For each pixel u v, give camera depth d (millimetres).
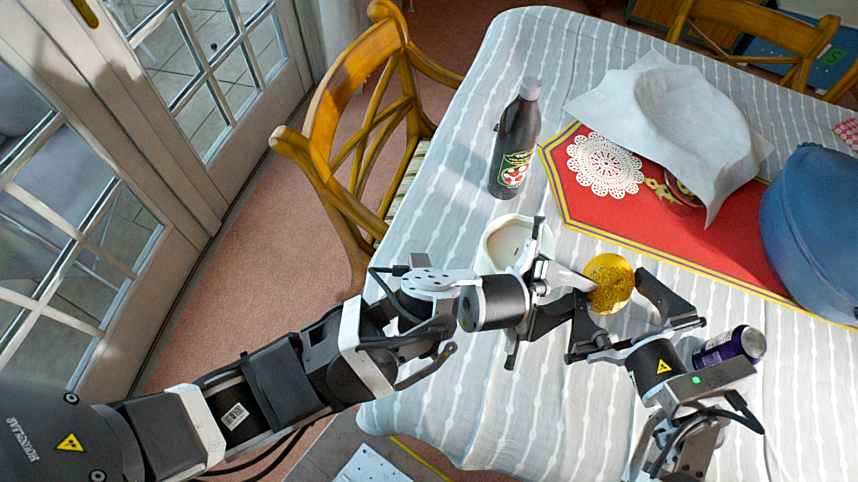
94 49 781
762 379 555
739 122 749
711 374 300
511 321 402
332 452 781
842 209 527
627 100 765
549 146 767
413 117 1144
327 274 1476
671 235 679
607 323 608
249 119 1535
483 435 523
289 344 353
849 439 506
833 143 807
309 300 1429
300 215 1590
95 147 902
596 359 405
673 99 809
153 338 1322
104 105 881
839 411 526
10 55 641
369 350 341
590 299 470
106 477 164
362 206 791
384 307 417
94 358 1063
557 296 629
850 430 513
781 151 787
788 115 846
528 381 568
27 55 663
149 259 1227
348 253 995
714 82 887
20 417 159
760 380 555
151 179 1133
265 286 1451
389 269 453
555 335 600
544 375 573
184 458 240
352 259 1021
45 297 859
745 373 293
